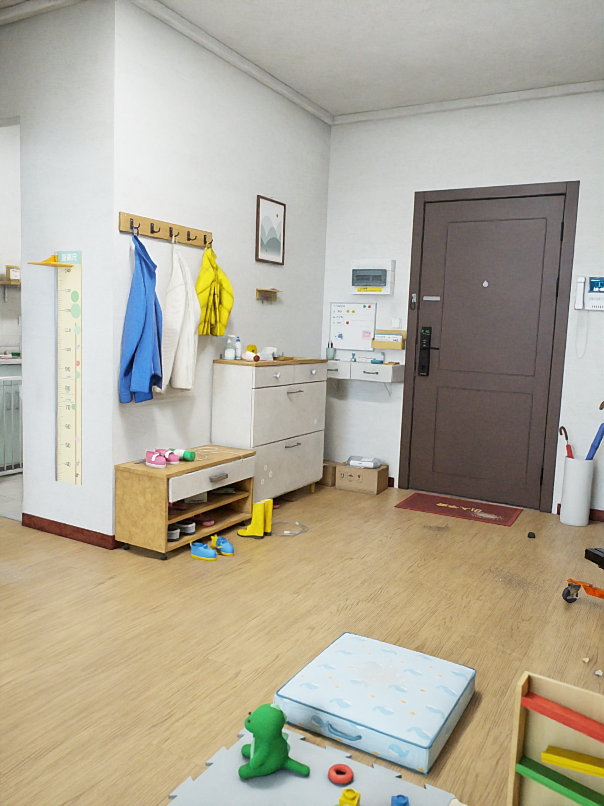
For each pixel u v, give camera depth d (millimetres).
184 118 3530
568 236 4168
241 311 4148
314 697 1927
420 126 4594
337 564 3266
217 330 3766
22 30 3369
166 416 3623
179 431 3730
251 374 3792
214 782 1668
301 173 4626
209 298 3699
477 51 3647
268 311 4419
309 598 2844
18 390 4753
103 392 3290
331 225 4995
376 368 4646
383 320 4848
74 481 3437
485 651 2433
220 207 3868
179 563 3194
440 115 4519
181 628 2519
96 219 3219
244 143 4015
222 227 3902
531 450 4398
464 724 1974
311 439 4453
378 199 4791
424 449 4770
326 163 4924
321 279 5021
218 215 3859
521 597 2946
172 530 3356
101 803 1594
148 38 3251
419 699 1923
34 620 2537
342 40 3576
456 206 4515
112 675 2168
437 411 4699
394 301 4793
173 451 3471
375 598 2872
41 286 3453
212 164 3769
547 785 1418
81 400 3367
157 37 3304
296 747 1820
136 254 3199
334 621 2631
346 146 4882
